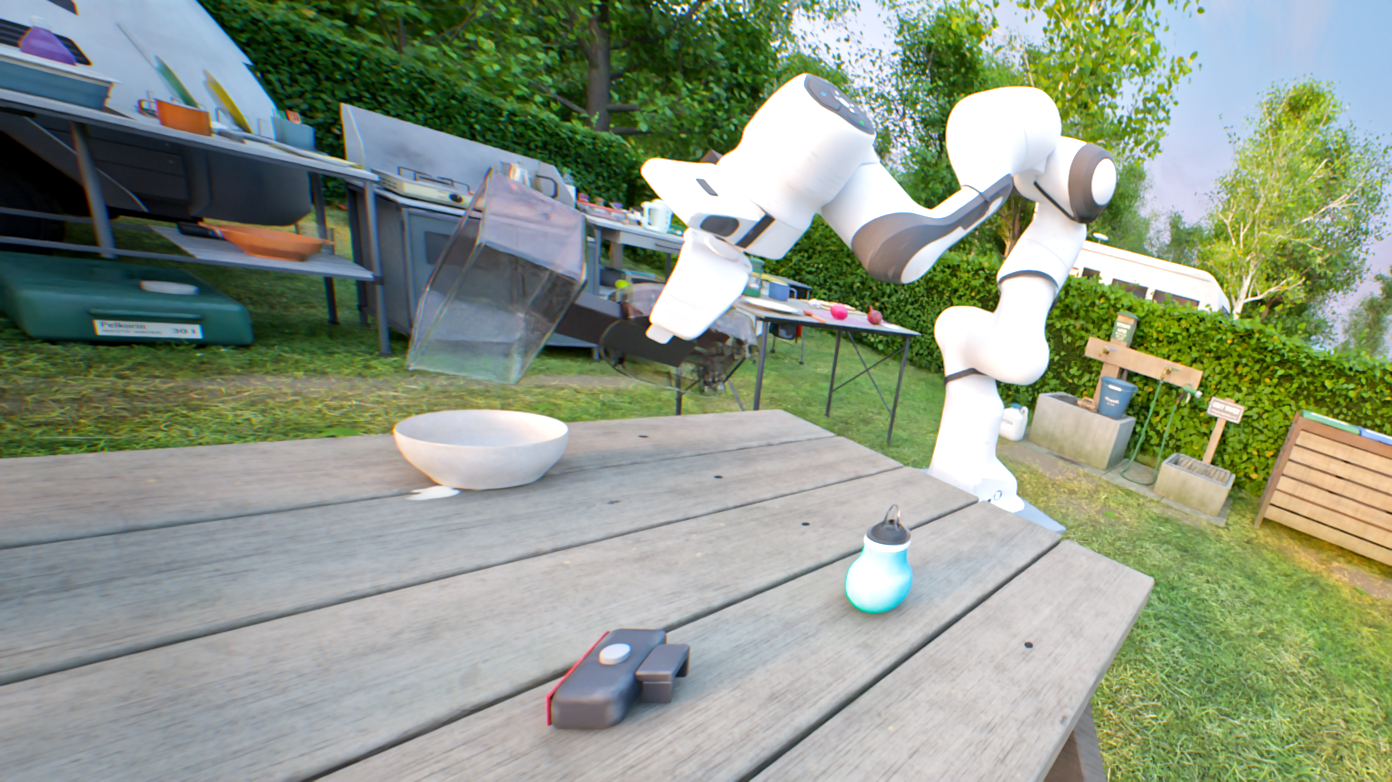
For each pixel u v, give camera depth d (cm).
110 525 30.6
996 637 44.3
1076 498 290.4
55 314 154.1
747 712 30.9
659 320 46.0
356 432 158.2
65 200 202.7
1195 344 388.9
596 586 36.9
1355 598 265.6
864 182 53.7
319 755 22.9
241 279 246.0
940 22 1379.0
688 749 27.8
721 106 863.9
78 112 145.0
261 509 35.1
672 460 57.6
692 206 42.9
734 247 54.5
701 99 844.1
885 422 324.1
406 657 28.1
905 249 55.1
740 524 49.4
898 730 32.7
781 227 49.5
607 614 34.8
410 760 23.7
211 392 157.2
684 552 43.2
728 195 46.4
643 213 283.6
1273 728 149.0
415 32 656.5
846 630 39.9
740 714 30.6
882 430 307.3
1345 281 2661.0
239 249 186.1
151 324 167.6
